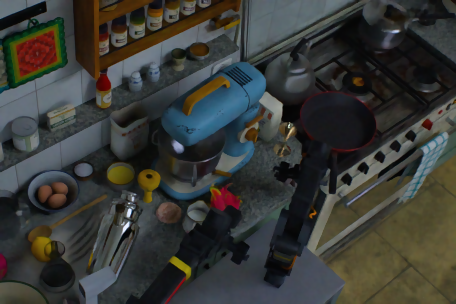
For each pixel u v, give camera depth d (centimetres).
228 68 223.0
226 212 194.9
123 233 206.2
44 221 221.7
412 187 302.1
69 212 224.7
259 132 249.4
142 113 234.6
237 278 225.1
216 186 224.6
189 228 219.4
